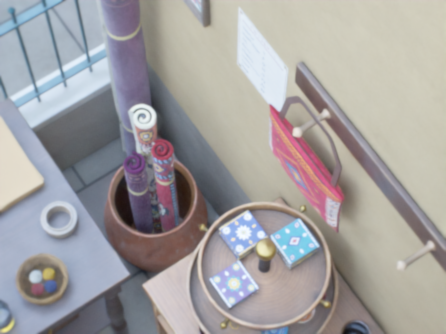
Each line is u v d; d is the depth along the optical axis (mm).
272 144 3051
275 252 3008
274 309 3106
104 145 4595
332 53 2583
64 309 3525
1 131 3720
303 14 2607
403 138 2494
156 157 3625
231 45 3188
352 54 2488
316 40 2624
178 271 3461
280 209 3203
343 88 2639
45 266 3574
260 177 3665
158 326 3787
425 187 2536
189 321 3400
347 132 2709
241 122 3514
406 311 3118
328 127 2867
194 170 4431
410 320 3130
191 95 3858
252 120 3402
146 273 4400
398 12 2187
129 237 4046
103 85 4193
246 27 2993
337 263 3439
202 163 4252
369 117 2598
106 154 4594
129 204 4386
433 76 2205
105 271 3574
